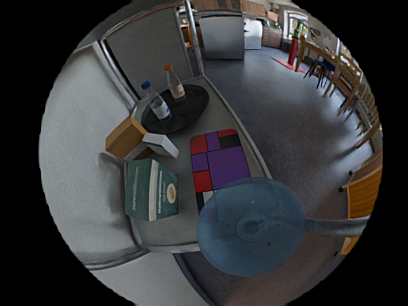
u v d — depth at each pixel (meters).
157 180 0.196
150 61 0.438
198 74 1.143
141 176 0.176
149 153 0.343
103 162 0.255
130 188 0.167
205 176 0.296
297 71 1.107
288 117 0.713
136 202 0.154
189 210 0.263
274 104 0.785
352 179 0.273
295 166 0.550
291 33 1.232
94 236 0.086
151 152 0.346
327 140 0.576
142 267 0.156
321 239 0.264
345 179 0.387
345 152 0.479
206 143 0.340
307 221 0.110
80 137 0.155
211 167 0.305
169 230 0.240
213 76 1.072
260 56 1.452
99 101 0.249
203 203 0.265
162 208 0.192
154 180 0.185
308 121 0.678
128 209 0.149
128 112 0.496
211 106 0.415
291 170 0.545
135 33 0.202
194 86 0.477
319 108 0.737
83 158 0.162
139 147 0.294
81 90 0.124
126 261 0.101
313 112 0.717
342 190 0.337
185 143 0.353
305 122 0.677
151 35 0.272
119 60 0.309
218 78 1.037
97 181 0.202
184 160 0.328
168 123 0.399
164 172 0.229
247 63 1.232
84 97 0.152
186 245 0.206
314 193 0.448
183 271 0.308
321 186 0.451
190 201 0.274
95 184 0.189
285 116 0.720
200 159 0.319
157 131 0.389
